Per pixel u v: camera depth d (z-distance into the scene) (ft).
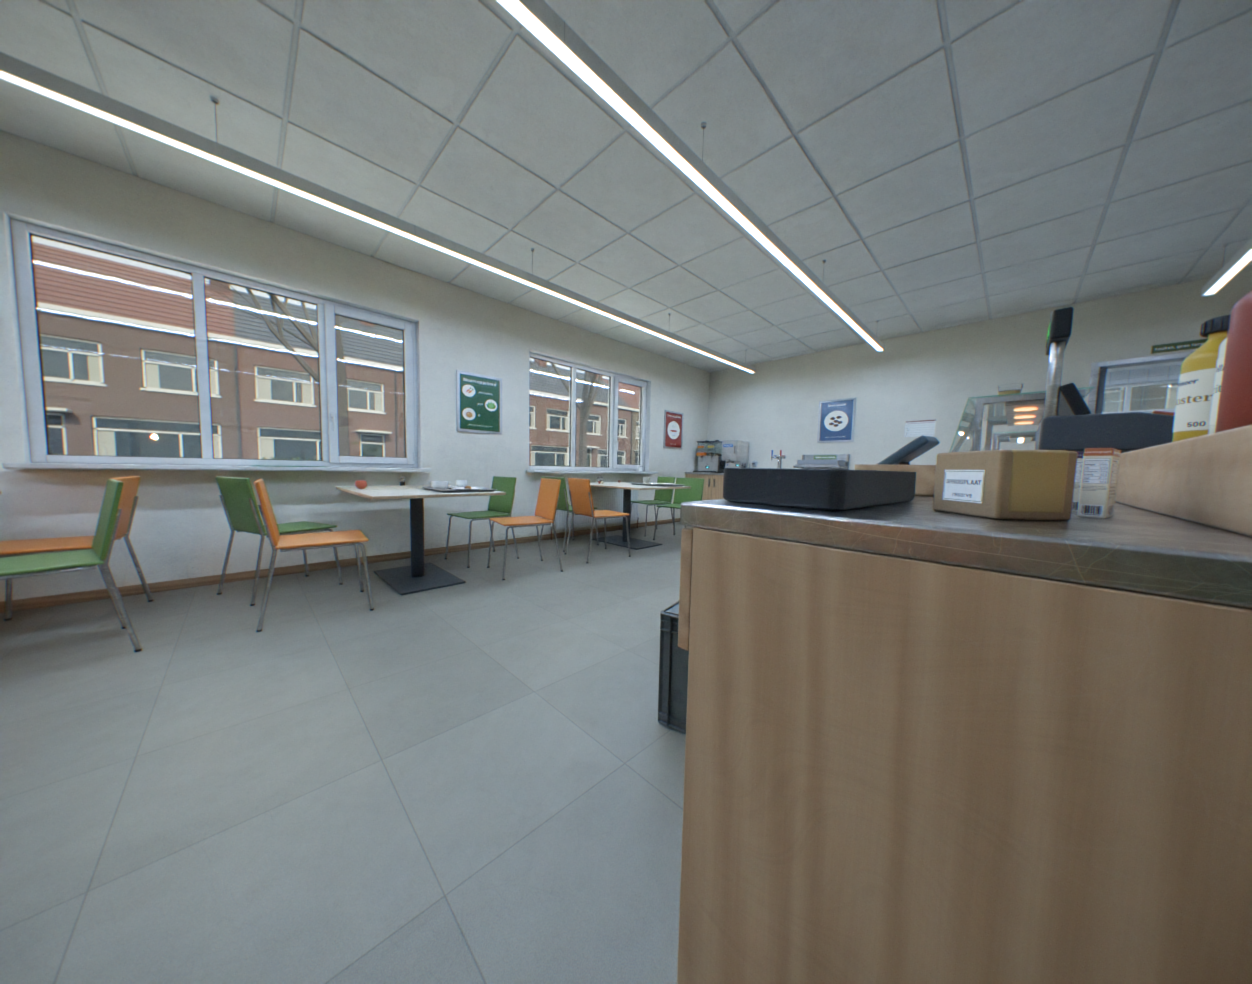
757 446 20.121
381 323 10.855
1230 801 0.659
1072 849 0.789
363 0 4.649
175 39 5.125
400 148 6.820
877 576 1.017
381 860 2.748
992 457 1.111
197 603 7.583
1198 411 1.746
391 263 10.790
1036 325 12.963
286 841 2.871
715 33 4.923
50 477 7.195
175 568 8.352
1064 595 0.785
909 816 0.985
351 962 2.184
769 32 4.899
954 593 0.907
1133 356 11.581
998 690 0.859
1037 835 0.824
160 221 7.897
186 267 8.334
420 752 3.785
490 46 5.130
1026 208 8.014
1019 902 0.847
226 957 2.194
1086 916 0.779
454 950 2.247
